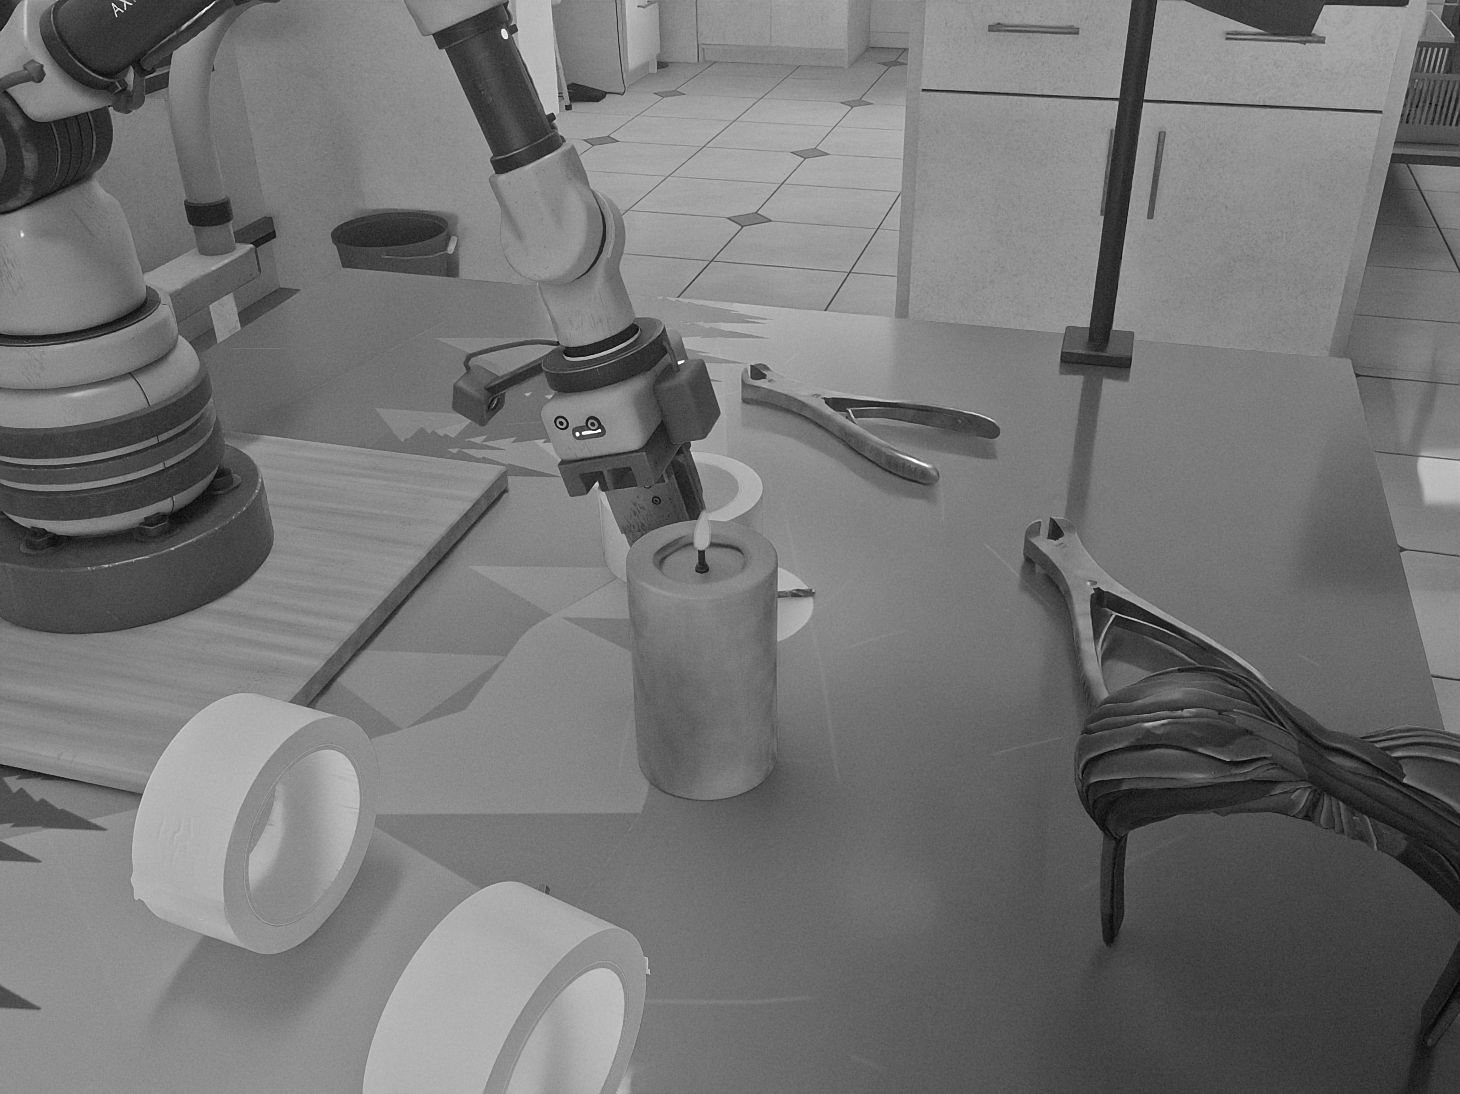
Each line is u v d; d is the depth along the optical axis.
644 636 0.662
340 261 3.615
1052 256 2.611
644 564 0.662
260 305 3.596
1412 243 3.875
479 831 0.681
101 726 0.732
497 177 0.674
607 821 0.686
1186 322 2.599
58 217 0.747
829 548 0.915
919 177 2.610
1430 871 0.502
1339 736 0.518
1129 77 1.071
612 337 0.710
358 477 0.977
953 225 2.637
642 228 4.113
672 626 0.646
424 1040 0.460
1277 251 2.487
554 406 0.705
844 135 5.042
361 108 3.375
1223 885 0.641
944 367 1.175
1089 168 2.511
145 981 0.602
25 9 0.689
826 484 0.993
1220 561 0.892
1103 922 0.603
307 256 3.637
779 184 4.498
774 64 6.173
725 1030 0.574
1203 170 2.455
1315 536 0.918
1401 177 4.449
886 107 5.414
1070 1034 0.569
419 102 3.322
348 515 0.929
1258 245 2.492
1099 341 1.182
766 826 0.681
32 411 0.762
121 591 0.800
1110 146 2.444
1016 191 2.570
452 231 3.472
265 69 3.398
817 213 4.215
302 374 1.185
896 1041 0.567
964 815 0.686
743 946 0.614
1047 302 2.659
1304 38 2.270
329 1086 0.553
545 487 0.997
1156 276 2.573
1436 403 2.953
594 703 0.771
